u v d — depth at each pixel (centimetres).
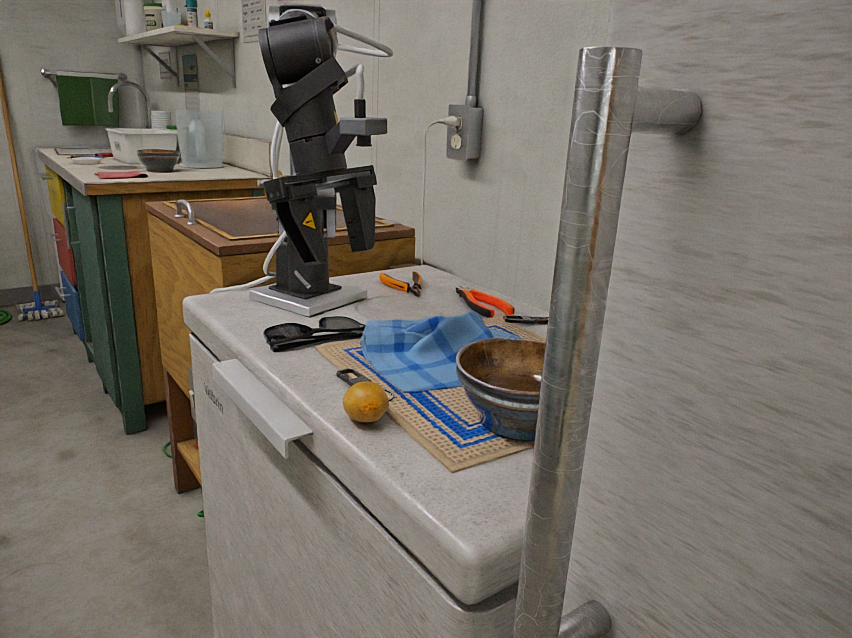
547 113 121.1
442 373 80.0
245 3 227.5
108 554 169.1
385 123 64.7
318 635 79.5
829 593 24.1
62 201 263.3
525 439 64.8
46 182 313.4
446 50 142.3
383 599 62.8
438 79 146.2
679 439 28.4
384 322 98.3
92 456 213.7
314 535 75.3
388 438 65.2
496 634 53.5
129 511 186.7
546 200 124.8
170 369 172.9
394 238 145.4
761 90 23.3
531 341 73.5
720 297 25.8
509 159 131.4
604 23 107.8
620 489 31.7
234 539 105.0
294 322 97.4
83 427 231.7
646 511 30.5
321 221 102.3
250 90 237.2
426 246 160.3
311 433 69.6
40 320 335.2
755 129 23.6
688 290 26.9
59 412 241.6
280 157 224.4
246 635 108.3
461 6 136.1
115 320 214.3
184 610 152.0
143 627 146.6
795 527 24.7
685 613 29.6
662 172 27.0
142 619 148.8
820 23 21.4
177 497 194.1
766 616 26.3
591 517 33.6
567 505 27.4
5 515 182.6
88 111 342.6
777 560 25.5
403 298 111.6
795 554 24.9
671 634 30.5
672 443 28.7
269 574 92.2
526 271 132.4
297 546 80.7
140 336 221.6
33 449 216.3
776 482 25.1
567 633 32.0
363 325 92.8
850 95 21.0
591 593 34.5
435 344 84.8
